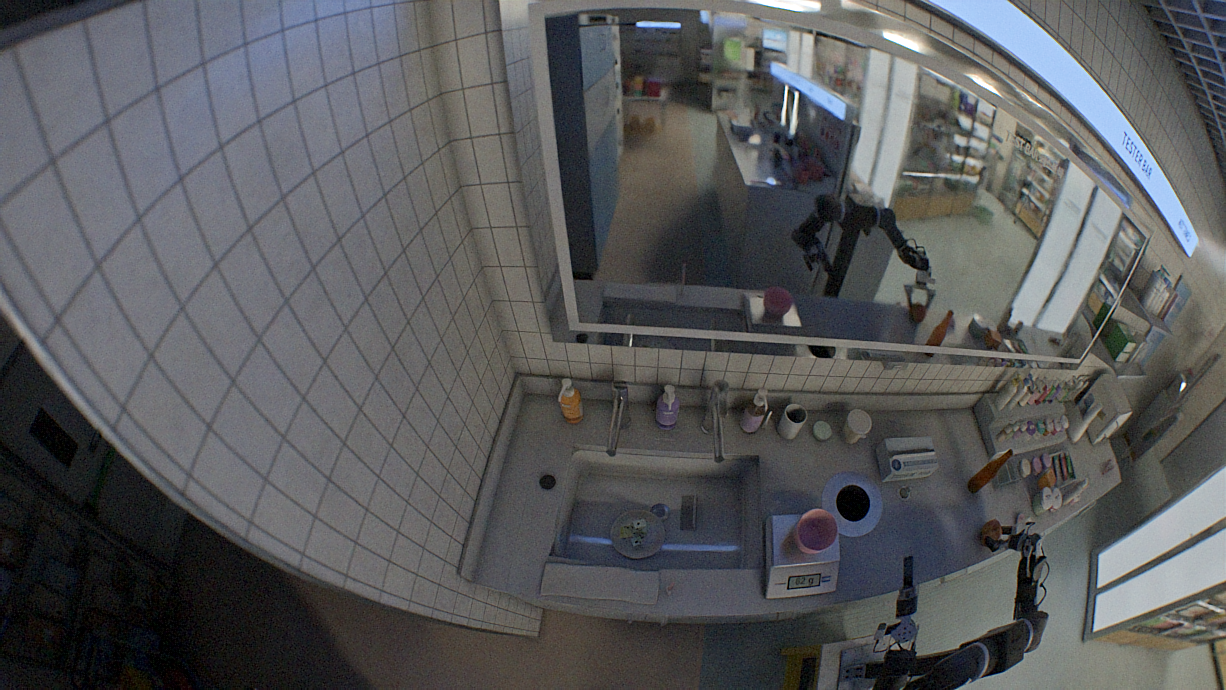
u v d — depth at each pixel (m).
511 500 0.966
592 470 1.173
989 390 0.978
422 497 0.649
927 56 0.366
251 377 0.282
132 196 0.086
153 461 0.123
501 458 1.026
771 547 0.807
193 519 1.339
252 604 1.100
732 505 1.073
